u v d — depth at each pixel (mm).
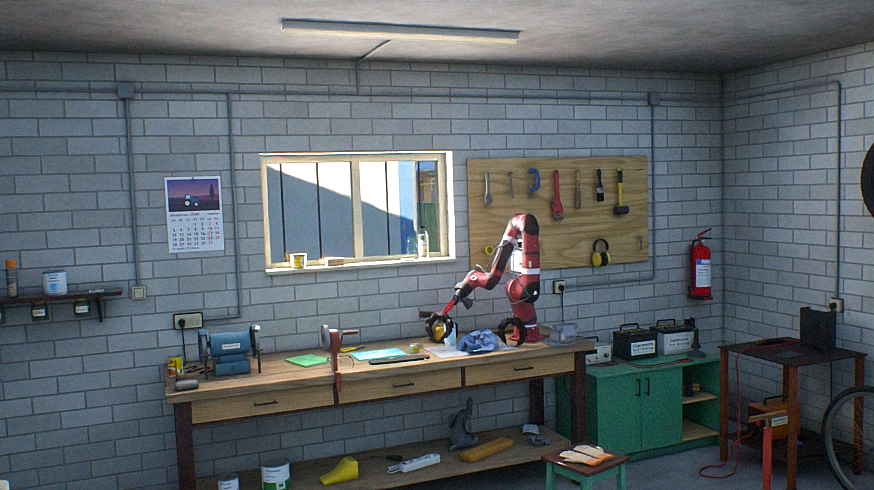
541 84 4836
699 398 4893
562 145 4924
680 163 5293
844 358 4243
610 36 3896
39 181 3793
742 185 5266
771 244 5050
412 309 4603
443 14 3285
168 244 4044
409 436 4650
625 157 5094
